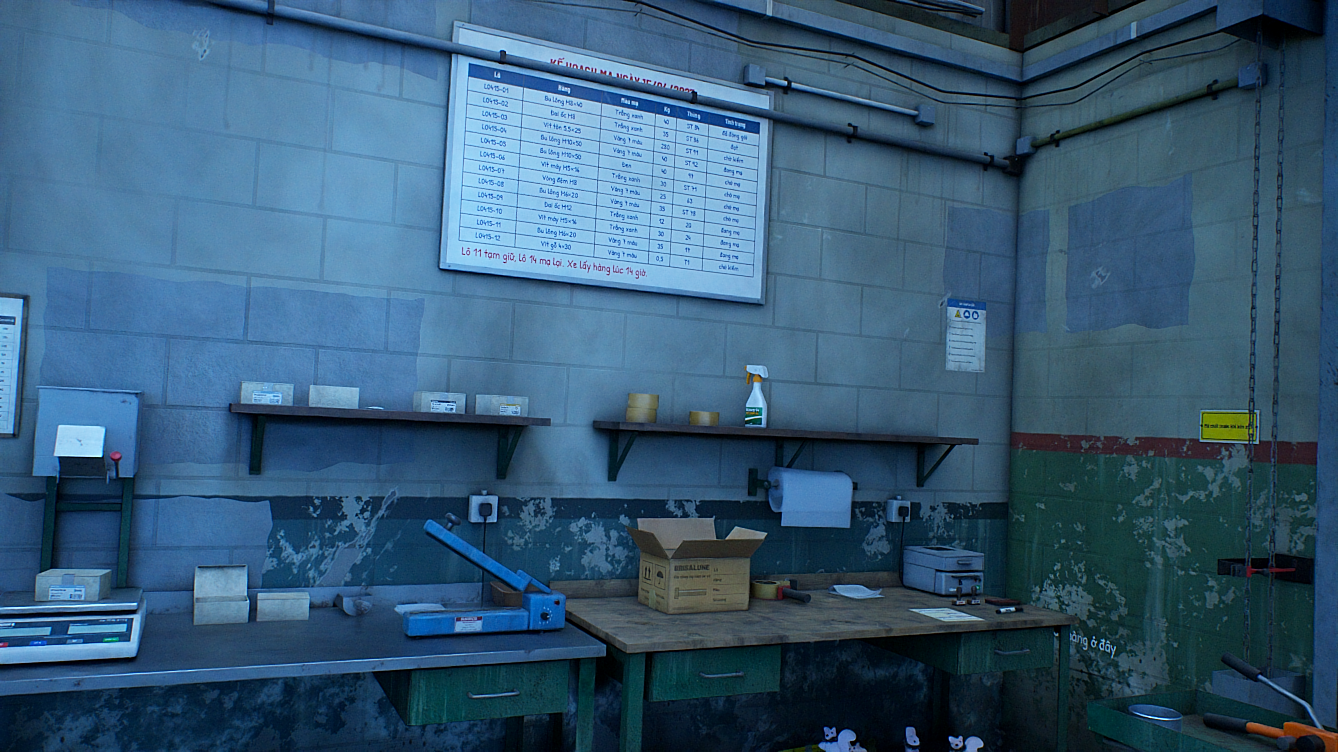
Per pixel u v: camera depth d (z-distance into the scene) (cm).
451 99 313.8
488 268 318.1
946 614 331.6
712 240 354.7
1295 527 307.5
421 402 292.9
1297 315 311.0
